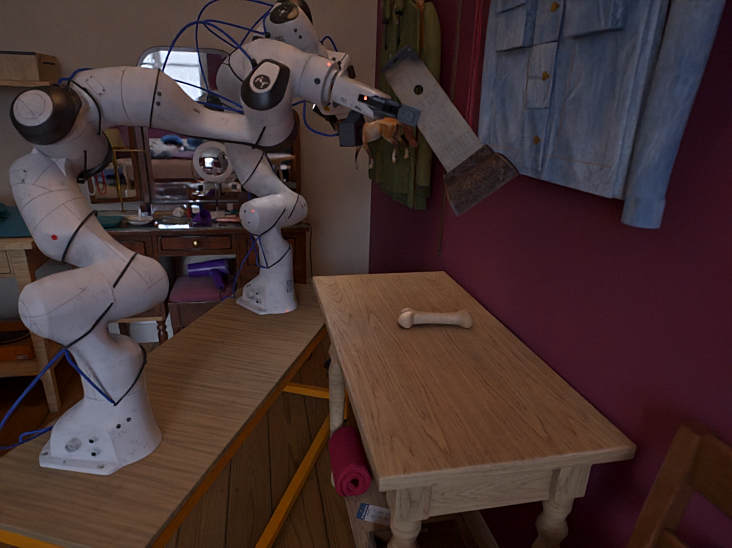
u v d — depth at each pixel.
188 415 1.132
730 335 0.659
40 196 0.889
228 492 1.716
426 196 1.626
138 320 2.273
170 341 1.471
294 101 2.466
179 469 0.967
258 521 1.597
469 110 1.295
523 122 0.977
